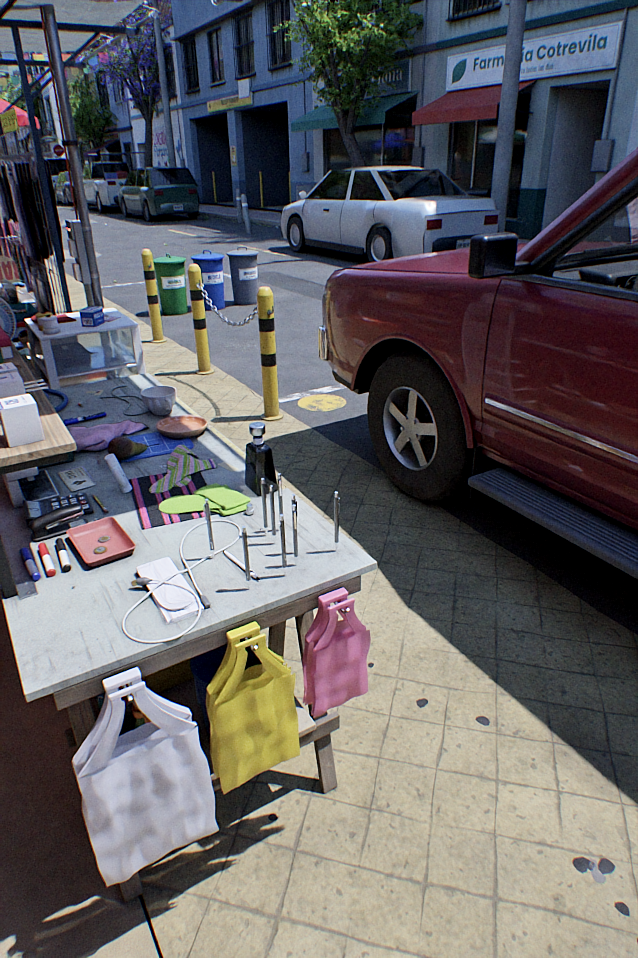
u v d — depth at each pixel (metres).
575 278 2.339
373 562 1.313
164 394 2.158
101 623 1.156
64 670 1.050
